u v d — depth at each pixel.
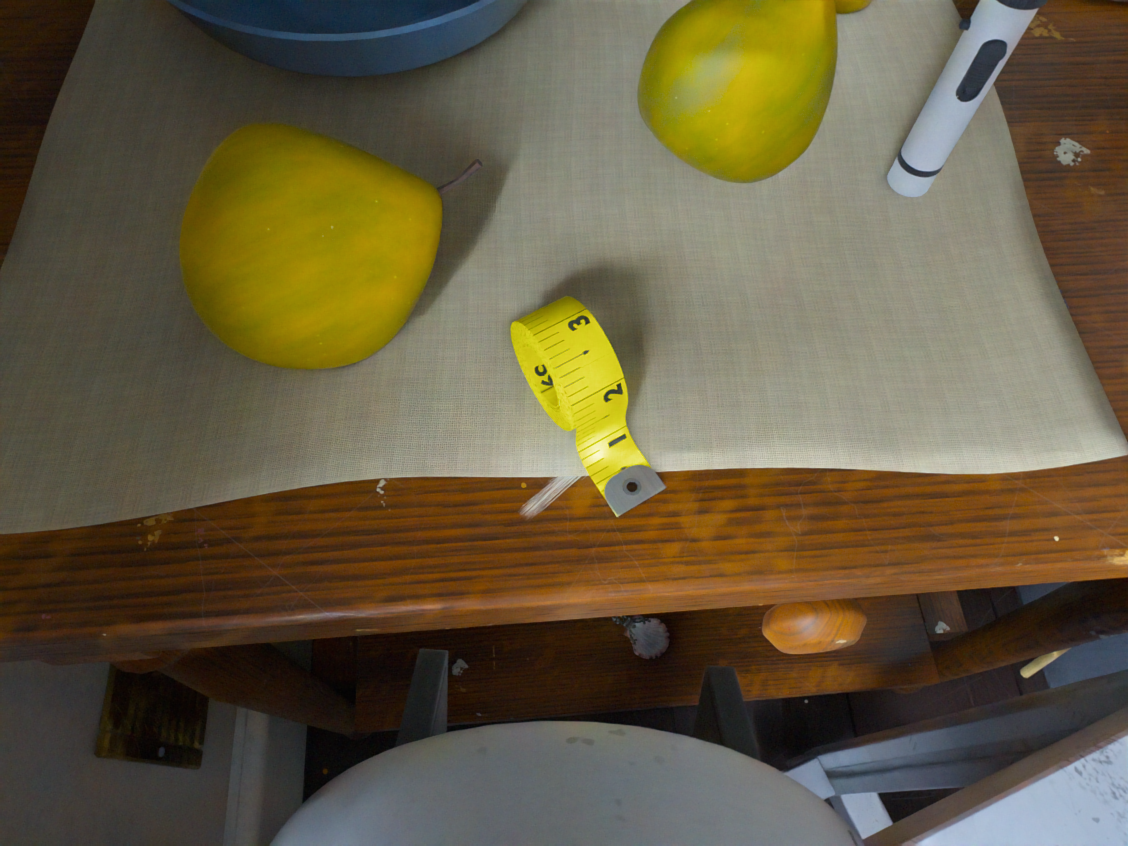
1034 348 0.287
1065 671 0.962
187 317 0.283
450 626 0.259
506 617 0.254
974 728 0.497
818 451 0.266
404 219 0.239
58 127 0.323
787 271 0.300
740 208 0.314
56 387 0.269
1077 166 0.330
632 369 0.278
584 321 0.240
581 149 0.326
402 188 0.239
